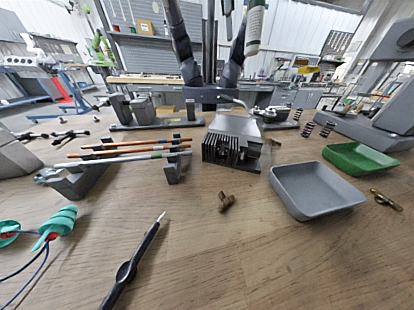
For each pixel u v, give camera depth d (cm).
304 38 240.9
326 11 223.3
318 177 25.0
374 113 58.6
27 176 22.0
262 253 14.5
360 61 625.0
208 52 68.9
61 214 14.5
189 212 18.1
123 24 172.9
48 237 13.3
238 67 66.0
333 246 15.5
